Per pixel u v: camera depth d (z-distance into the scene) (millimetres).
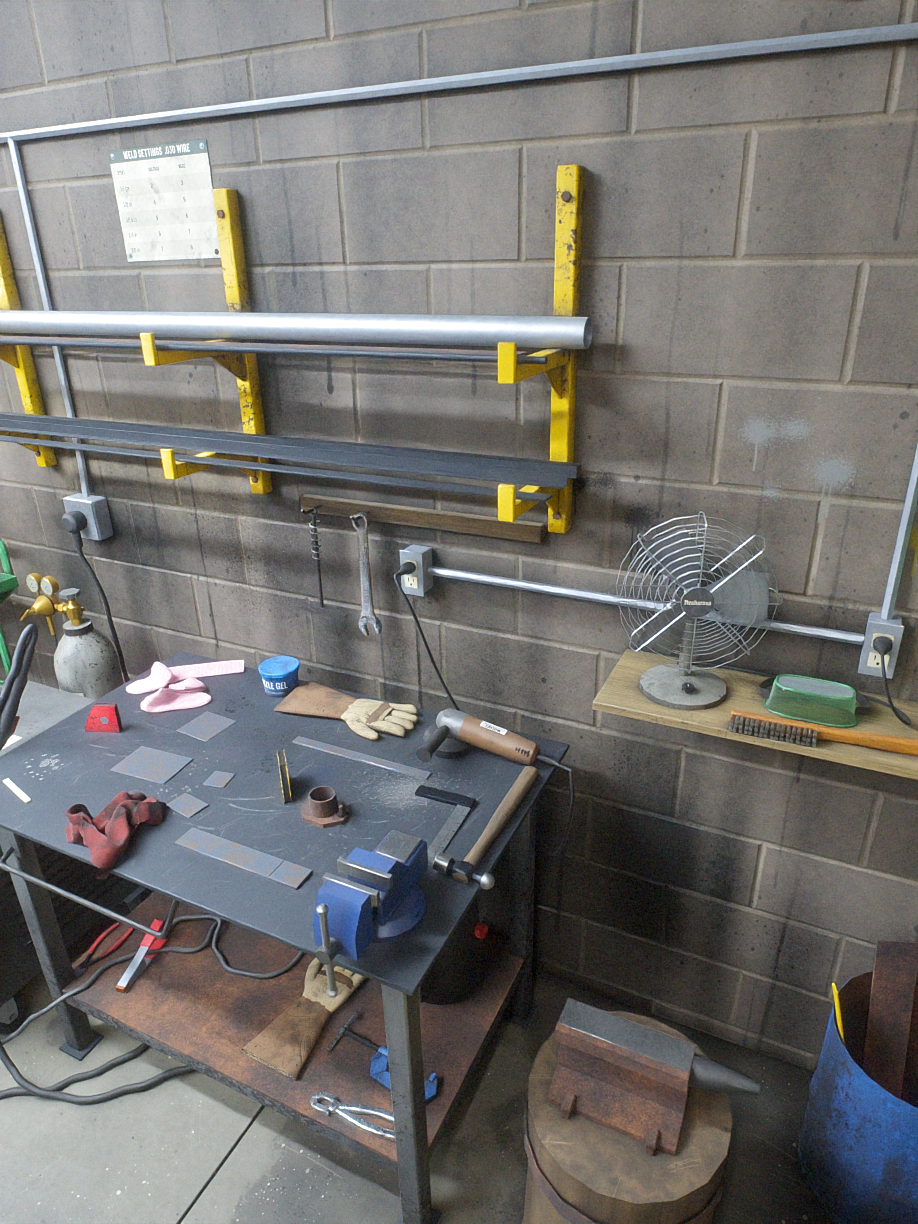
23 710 2234
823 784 1710
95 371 2172
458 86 1470
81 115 1875
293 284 1803
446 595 1950
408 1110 1522
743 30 1269
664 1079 1335
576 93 1408
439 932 1365
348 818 1644
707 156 1358
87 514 2325
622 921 2107
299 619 2196
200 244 1866
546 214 1508
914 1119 1479
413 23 1480
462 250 1605
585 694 1884
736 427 1507
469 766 1800
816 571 1546
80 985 2033
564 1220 1388
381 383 1802
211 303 1919
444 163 1554
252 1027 1913
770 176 1330
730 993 2043
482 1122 1929
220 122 1727
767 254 1376
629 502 1656
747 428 1499
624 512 1669
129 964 2091
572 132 1435
